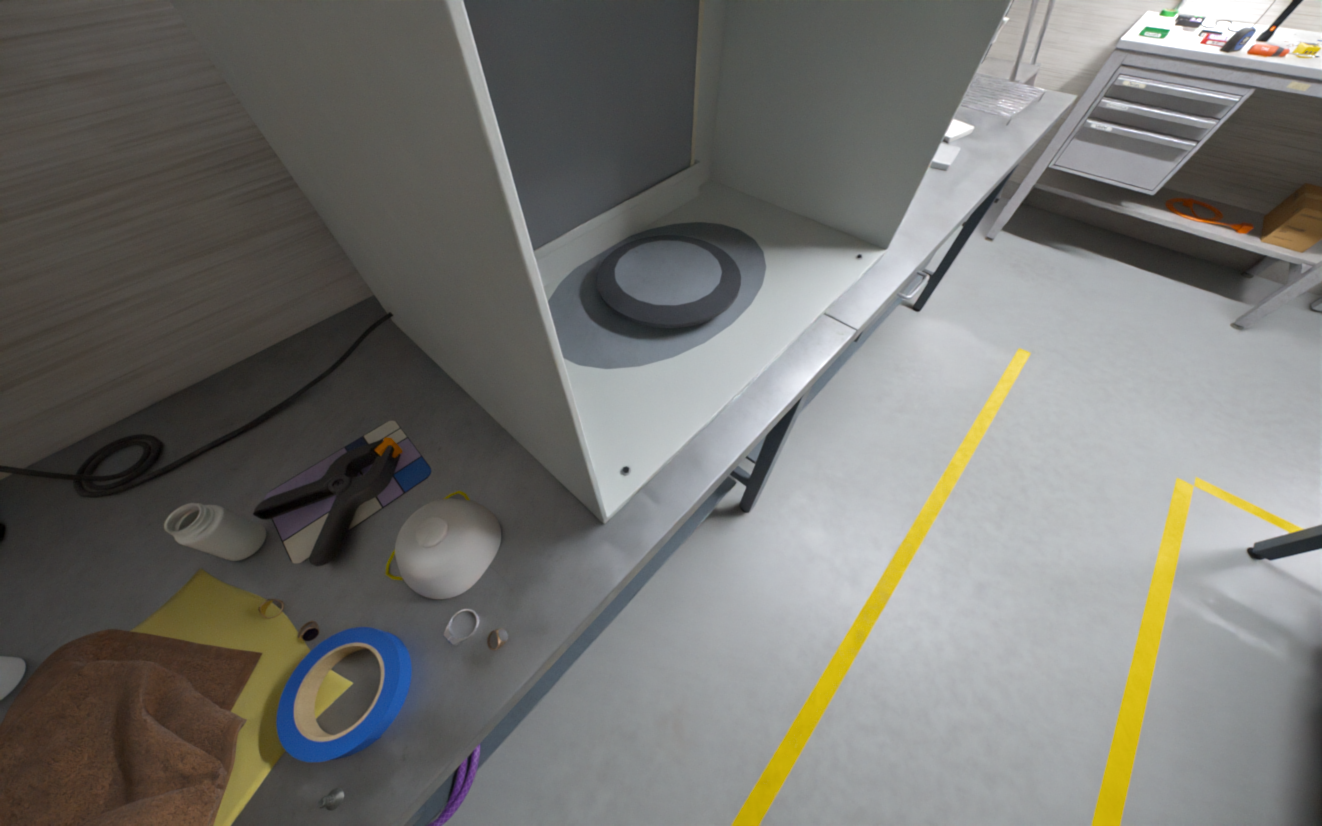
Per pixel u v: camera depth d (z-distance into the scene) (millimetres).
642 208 877
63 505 561
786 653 1221
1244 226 1914
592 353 693
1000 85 1336
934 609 1284
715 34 798
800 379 669
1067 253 2340
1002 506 1475
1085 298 2115
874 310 762
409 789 387
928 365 1868
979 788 1043
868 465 1579
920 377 1828
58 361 567
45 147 471
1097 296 2122
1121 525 1428
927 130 690
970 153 1123
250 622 471
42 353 553
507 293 261
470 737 408
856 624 1263
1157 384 1784
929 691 1162
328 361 709
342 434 621
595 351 696
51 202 494
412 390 669
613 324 734
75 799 377
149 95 502
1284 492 1488
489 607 477
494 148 174
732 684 1179
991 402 1742
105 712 411
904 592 1314
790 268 820
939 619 1267
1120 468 1554
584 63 623
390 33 170
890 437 1650
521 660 446
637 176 827
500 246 225
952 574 1343
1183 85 1677
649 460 573
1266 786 1037
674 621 1276
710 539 1423
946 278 2227
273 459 597
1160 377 1806
